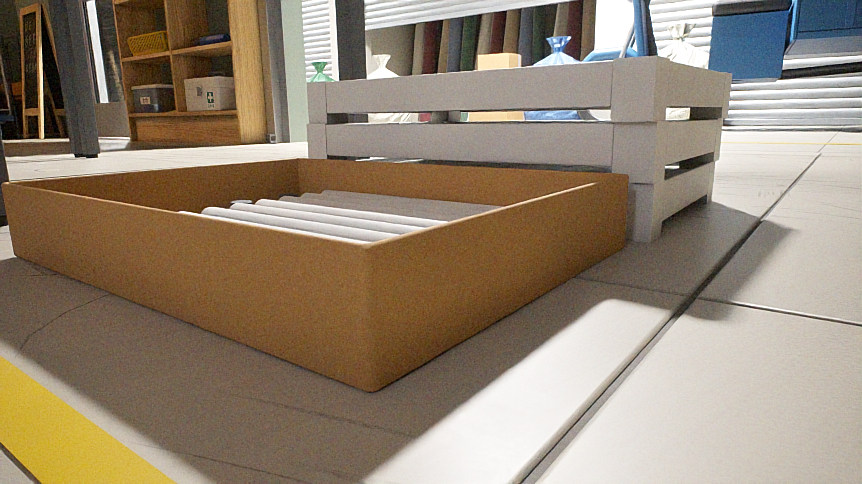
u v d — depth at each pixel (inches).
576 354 9.87
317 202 21.08
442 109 22.11
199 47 97.41
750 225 20.89
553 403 8.21
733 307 12.15
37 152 80.26
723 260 16.29
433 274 9.38
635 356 9.92
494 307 11.22
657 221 18.75
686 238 18.88
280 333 9.62
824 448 7.03
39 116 141.89
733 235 19.23
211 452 7.14
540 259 12.69
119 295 13.40
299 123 101.45
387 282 8.44
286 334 9.52
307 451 7.12
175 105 105.46
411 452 7.06
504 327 11.18
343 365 8.74
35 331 11.39
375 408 8.15
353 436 7.44
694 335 10.66
